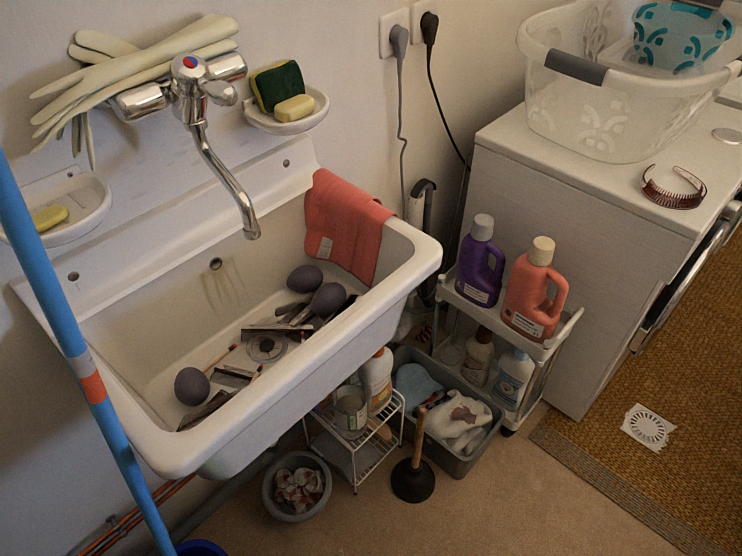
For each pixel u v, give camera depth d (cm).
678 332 193.0
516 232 138.9
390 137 123.4
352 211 96.9
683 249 108.7
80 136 64.2
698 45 145.6
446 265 189.7
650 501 149.3
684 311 200.1
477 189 140.4
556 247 132.1
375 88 110.4
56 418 91.3
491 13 128.8
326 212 102.3
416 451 137.0
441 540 142.4
